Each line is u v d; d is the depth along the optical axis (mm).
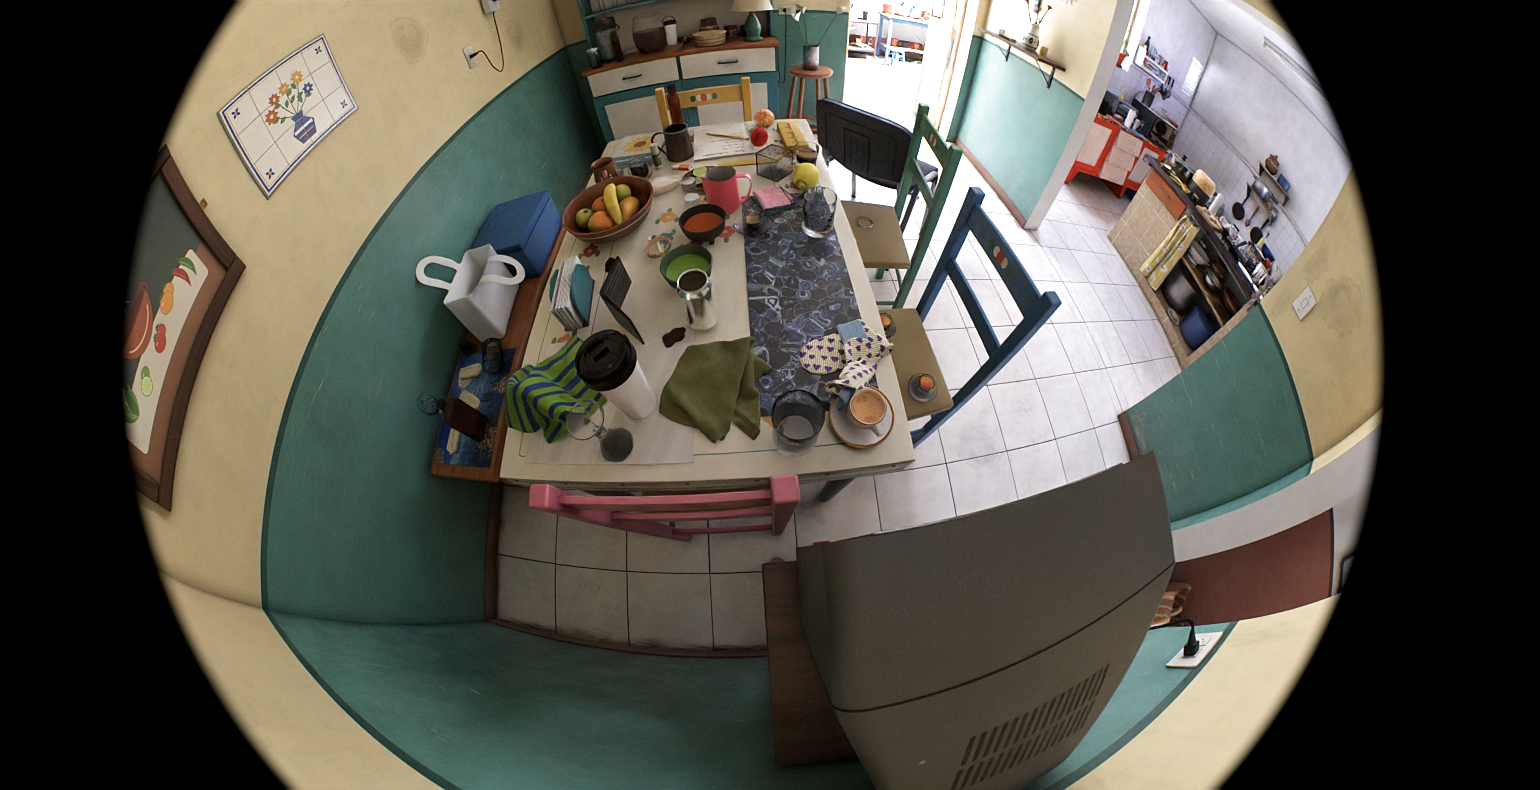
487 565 1092
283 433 353
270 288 314
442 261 981
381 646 374
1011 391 1420
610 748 342
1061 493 200
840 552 203
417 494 835
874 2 3367
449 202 1037
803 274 795
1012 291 654
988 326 767
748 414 636
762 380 672
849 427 613
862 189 2163
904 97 3113
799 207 917
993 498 1202
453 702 317
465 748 202
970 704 141
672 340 718
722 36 1596
